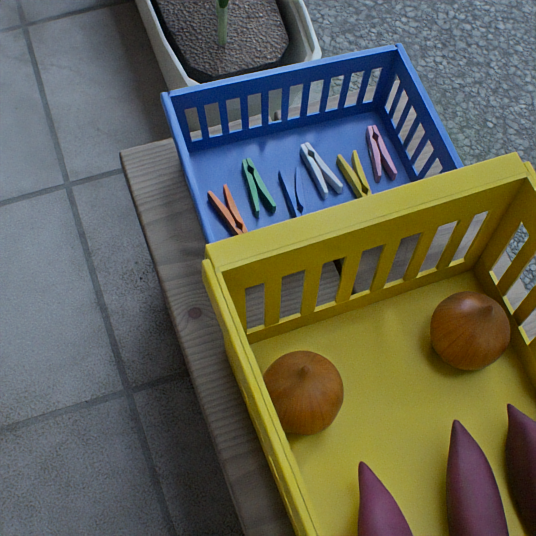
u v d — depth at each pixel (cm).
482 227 73.9
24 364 97.5
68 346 98.9
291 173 85.2
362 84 85.4
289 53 109.9
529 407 75.3
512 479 70.7
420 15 126.8
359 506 66.9
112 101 115.6
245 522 69.6
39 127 112.9
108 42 120.4
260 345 76.5
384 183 85.4
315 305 74.5
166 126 114.2
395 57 83.3
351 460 72.1
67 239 105.3
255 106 103.2
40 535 88.7
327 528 69.3
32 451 92.9
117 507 90.7
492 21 127.4
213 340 76.8
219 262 62.6
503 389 76.0
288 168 85.4
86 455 93.1
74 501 90.7
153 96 116.4
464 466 67.7
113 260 104.4
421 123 81.1
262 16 106.0
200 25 104.6
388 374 76.0
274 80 80.8
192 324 77.4
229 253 63.0
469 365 73.4
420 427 73.9
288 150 86.5
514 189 69.3
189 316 77.8
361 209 65.5
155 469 93.0
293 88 98.6
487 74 122.3
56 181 109.2
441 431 73.8
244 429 73.2
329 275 80.6
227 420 73.5
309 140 87.2
